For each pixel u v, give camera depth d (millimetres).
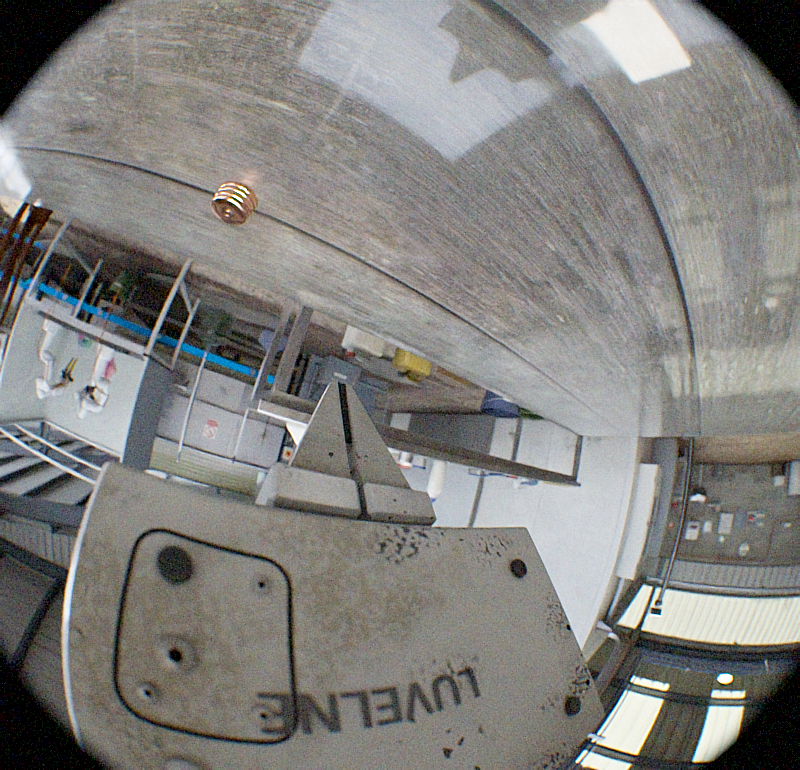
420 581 55
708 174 83
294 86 117
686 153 82
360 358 1437
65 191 158
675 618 3540
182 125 133
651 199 131
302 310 847
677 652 2840
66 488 4305
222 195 205
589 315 299
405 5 59
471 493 4260
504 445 4209
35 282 819
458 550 68
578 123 107
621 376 421
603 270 224
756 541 2502
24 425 6716
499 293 318
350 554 52
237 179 208
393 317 450
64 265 1871
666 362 324
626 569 2348
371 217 247
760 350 185
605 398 543
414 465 1488
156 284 2235
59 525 2467
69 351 1562
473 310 371
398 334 512
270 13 56
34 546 1887
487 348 475
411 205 222
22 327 814
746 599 2066
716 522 3696
